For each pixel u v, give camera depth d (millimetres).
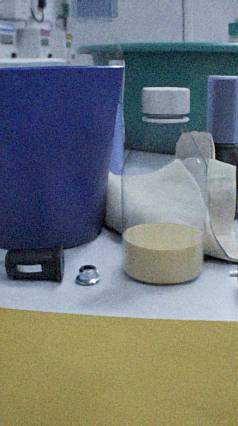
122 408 222
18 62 936
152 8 2353
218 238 429
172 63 751
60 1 2356
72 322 300
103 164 408
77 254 409
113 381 243
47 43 1922
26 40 1835
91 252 413
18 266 353
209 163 458
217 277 364
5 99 361
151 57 761
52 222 404
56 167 386
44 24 2145
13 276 355
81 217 414
